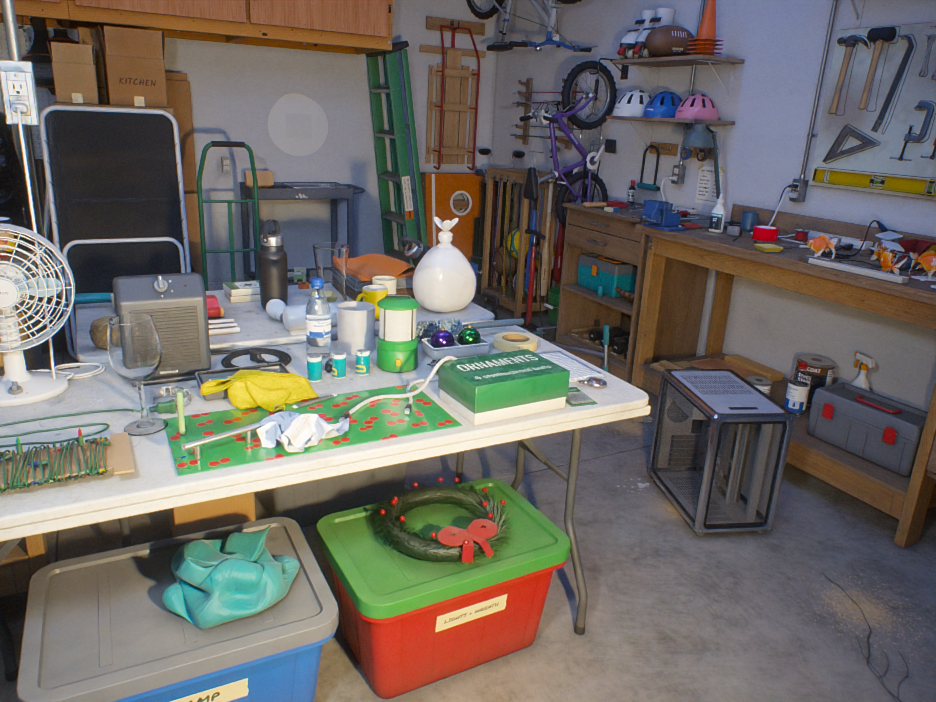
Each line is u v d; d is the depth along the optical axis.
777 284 2.811
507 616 1.821
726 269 3.029
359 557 1.731
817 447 2.755
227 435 1.318
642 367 3.565
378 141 5.273
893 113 2.942
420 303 2.336
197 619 1.459
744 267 2.945
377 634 1.628
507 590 1.777
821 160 3.249
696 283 3.897
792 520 2.612
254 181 3.985
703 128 3.287
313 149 5.182
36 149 4.365
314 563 1.685
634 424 3.374
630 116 3.968
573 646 1.929
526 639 1.895
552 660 1.875
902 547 2.470
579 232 4.088
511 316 5.095
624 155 4.445
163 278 1.614
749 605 2.133
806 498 2.774
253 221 4.666
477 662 1.831
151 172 3.792
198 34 4.587
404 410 1.544
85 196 3.672
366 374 1.741
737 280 3.766
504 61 5.554
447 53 5.369
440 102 5.463
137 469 1.247
